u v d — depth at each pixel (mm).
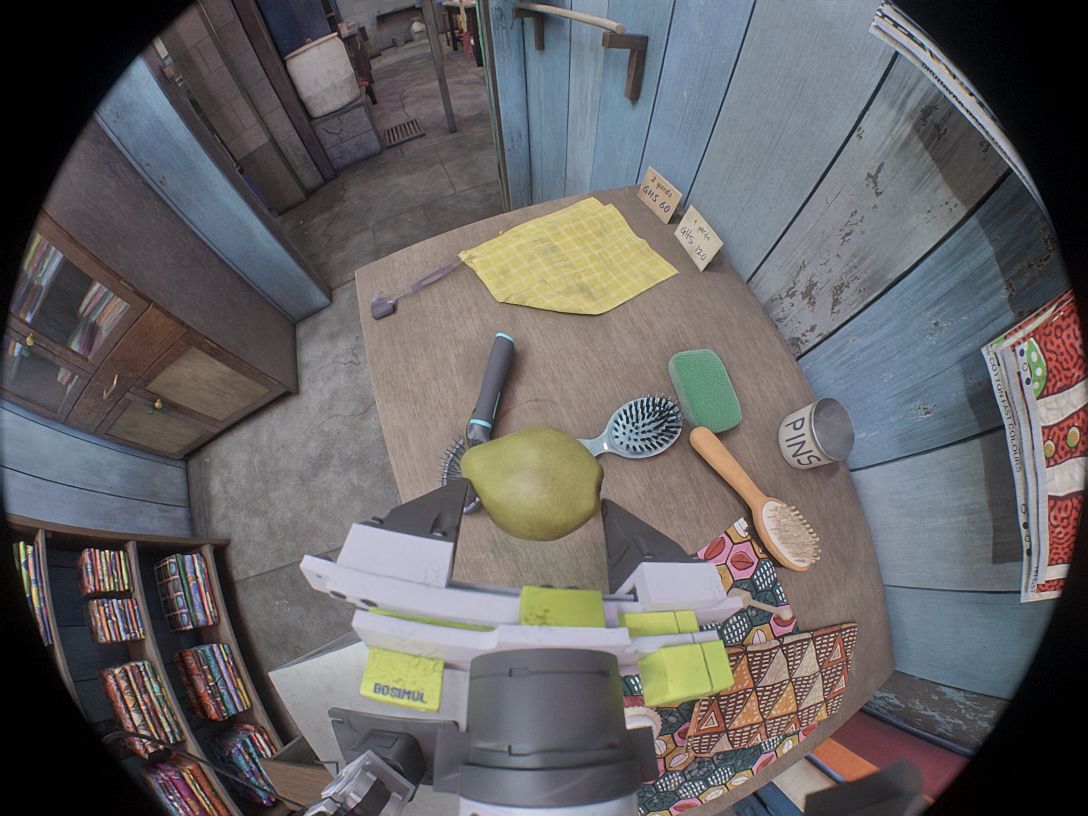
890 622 293
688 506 365
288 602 974
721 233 459
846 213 237
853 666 280
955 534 187
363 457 1139
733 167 359
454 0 1899
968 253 113
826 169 229
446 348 428
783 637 302
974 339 138
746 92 252
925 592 230
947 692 135
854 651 288
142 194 356
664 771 263
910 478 260
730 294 450
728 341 426
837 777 261
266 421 1188
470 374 416
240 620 932
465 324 437
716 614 135
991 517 134
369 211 1536
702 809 231
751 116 274
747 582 335
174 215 521
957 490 186
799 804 246
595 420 397
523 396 407
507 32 559
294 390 1186
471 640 93
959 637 150
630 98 432
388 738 288
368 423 1176
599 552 354
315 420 1184
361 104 1333
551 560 352
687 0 196
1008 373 85
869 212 207
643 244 467
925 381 215
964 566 168
